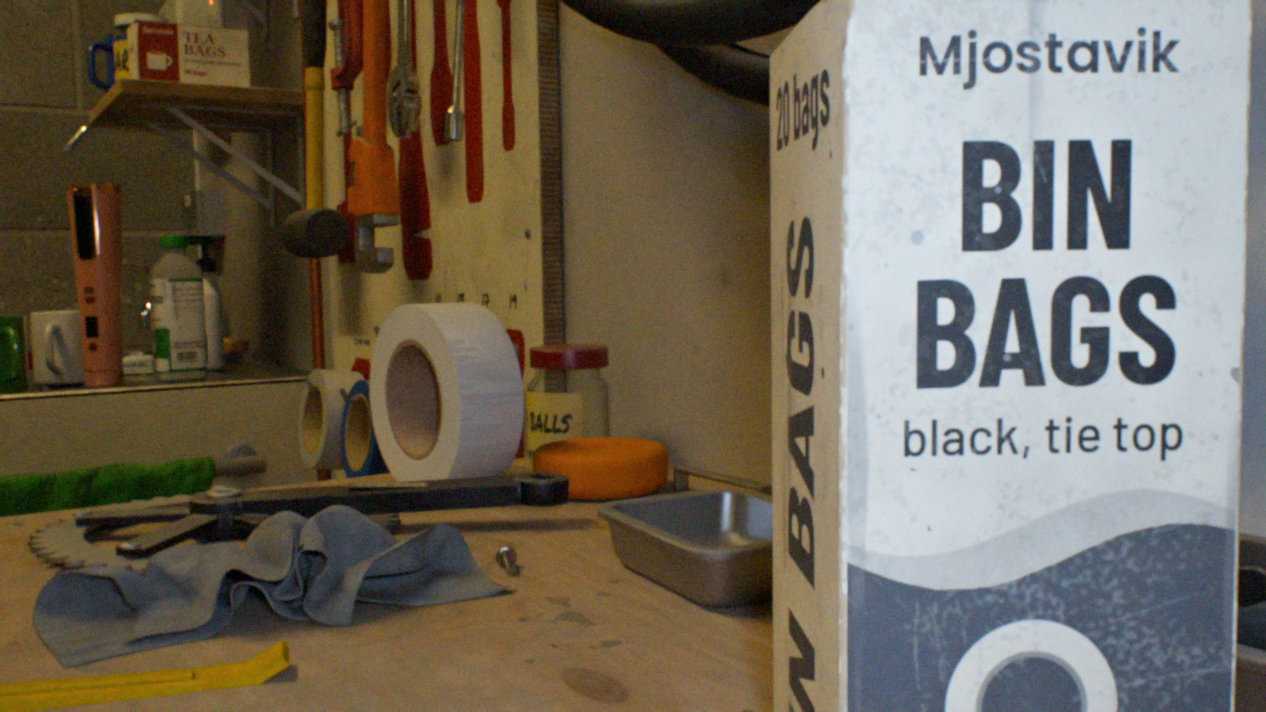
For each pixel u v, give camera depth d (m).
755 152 0.699
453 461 0.660
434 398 0.744
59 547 0.543
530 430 0.775
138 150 2.145
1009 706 0.207
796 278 0.240
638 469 0.669
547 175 0.907
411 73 1.035
